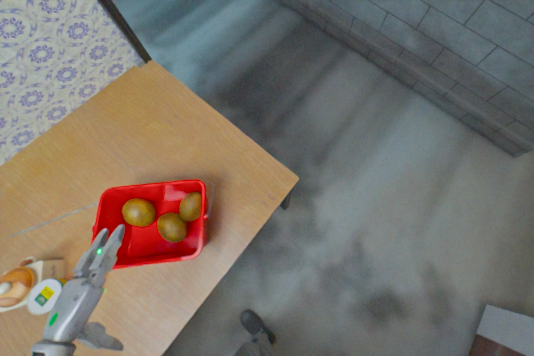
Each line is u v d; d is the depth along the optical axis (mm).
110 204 807
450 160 1920
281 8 2356
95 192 924
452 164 1909
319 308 1495
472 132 2027
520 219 1794
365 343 1449
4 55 760
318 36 2267
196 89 1968
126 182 945
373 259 1618
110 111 1044
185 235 853
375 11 1831
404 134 1970
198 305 822
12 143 921
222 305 1461
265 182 987
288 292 1512
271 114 1941
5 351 742
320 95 2040
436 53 1765
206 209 890
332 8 2057
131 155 984
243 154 1022
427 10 1595
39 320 775
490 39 1487
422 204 1777
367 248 1640
